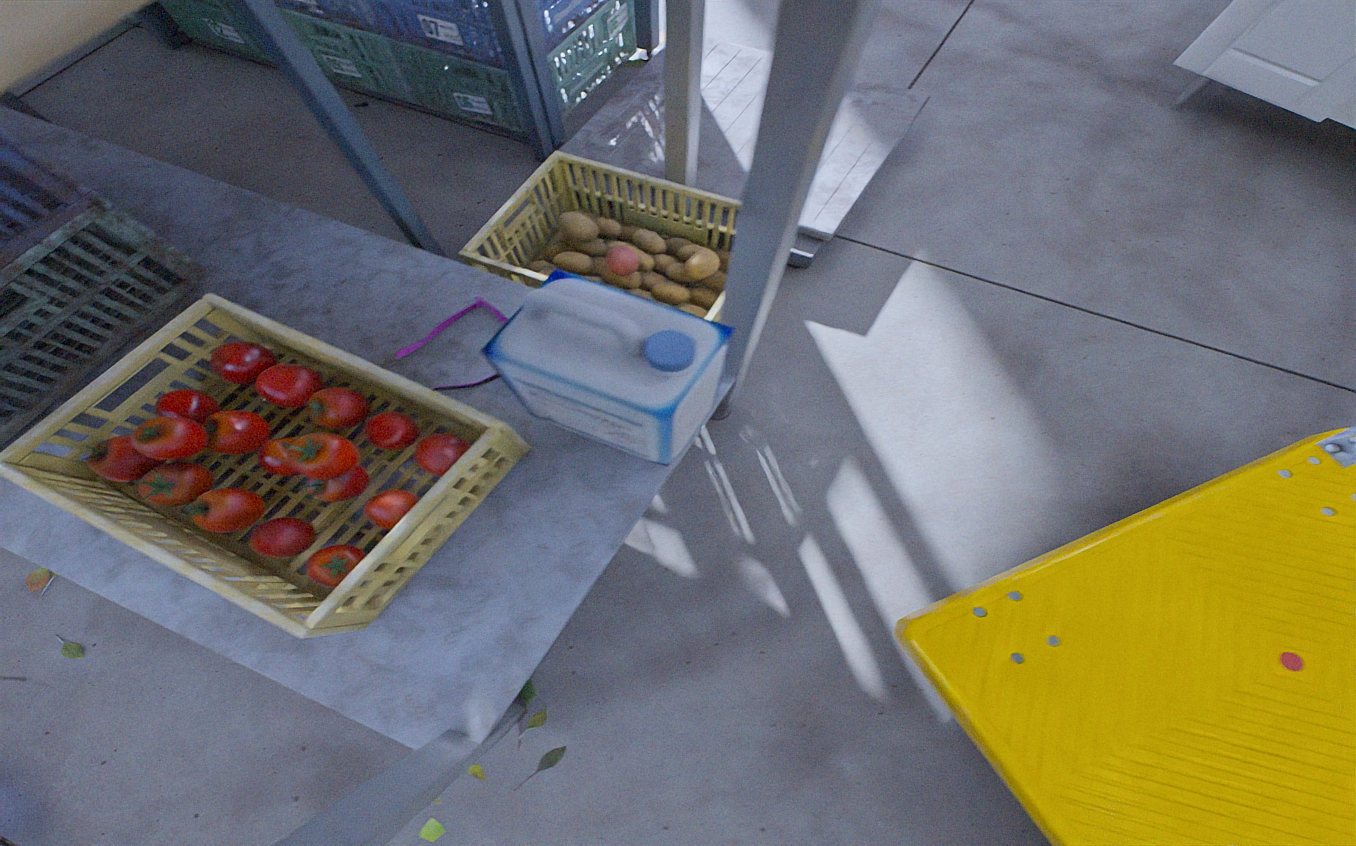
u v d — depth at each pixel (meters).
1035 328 1.006
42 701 0.771
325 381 0.717
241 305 0.776
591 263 0.974
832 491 0.888
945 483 0.893
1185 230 1.094
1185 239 1.085
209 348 0.677
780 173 0.377
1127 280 1.047
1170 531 0.706
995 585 0.683
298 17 1.101
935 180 1.144
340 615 0.532
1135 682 0.637
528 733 0.756
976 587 0.701
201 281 0.792
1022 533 0.862
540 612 0.619
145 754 0.746
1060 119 1.213
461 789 0.731
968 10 1.360
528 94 0.995
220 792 0.729
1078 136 1.193
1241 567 0.689
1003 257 1.068
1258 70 1.045
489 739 0.594
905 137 1.192
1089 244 1.080
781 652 0.795
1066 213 1.111
